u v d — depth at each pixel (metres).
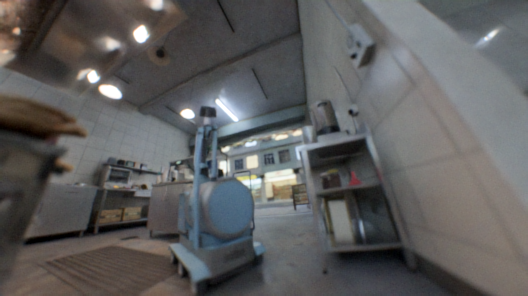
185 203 1.032
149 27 1.333
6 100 0.342
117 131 3.054
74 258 1.068
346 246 0.736
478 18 0.942
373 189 0.986
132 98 3.321
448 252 0.427
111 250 1.299
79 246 1.422
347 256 0.875
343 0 0.756
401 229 0.654
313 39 1.647
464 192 0.356
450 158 0.384
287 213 3.777
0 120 0.329
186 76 2.968
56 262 0.981
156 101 3.363
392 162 0.702
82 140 2.412
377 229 0.913
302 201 4.231
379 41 0.580
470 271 0.357
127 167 2.971
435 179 0.451
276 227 2.155
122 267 0.921
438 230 0.461
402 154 0.611
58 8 0.986
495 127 0.292
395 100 0.583
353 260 0.808
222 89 3.508
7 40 0.999
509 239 0.265
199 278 0.613
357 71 0.857
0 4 0.760
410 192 0.594
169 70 2.752
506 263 0.273
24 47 1.146
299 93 3.916
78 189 1.970
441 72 0.381
